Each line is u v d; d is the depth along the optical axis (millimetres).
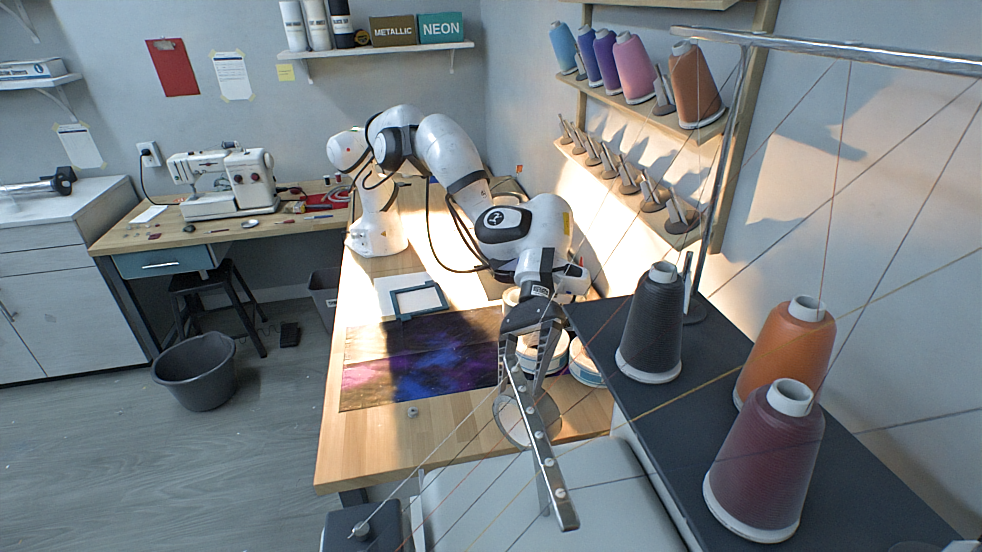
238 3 2209
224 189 2579
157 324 2554
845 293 568
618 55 811
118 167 2458
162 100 2346
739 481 323
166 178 2529
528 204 884
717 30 378
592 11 1143
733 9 685
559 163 1532
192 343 2307
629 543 360
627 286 1158
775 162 647
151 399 2303
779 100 626
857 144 528
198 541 1688
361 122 2574
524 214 853
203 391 2129
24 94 2228
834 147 556
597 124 1202
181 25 2209
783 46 316
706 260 830
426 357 1103
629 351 468
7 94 2216
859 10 505
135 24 2175
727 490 334
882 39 486
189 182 2153
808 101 583
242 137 2499
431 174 1147
